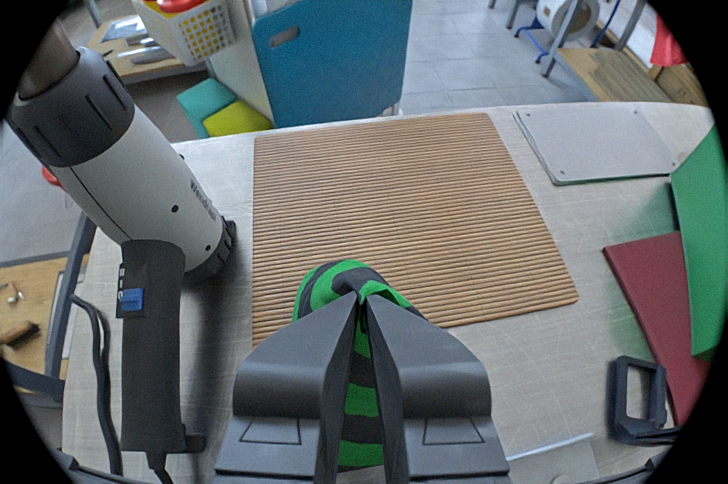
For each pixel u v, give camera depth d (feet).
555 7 5.563
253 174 1.143
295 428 0.211
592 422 0.753
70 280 2.348
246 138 1.255
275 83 2.590
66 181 0.534
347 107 3.461
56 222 4.455
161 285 0.702
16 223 4.464
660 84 5.224
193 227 0.771
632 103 1.388
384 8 2.883
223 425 0.766
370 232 1.021
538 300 0.905
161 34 2.398
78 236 2.530
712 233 0.842
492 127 1.256
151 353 0.646
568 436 0.740
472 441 0.200
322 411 0.222
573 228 1.042
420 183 1.117
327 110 3.262
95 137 0.493
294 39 2.444
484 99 5.682
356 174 1.139
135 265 0.677
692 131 1.315
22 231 4.385
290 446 0.199
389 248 0.992
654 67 5.199
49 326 2.990
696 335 0.805
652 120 1.333
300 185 1.116
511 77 6.039
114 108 0.506
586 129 1.255
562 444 0.700
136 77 5.299
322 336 0.288
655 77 5.244
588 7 5.542
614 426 0.743
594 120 1.285
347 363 0.369
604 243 1.012
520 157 1.198
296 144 1.214
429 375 0.223
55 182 3.656
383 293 0.450
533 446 0.734
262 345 0.263
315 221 1.043
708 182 0.901
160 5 2.123
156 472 0.623
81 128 0.468
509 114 1.319
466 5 7.590
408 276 0.946
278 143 1.217
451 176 1.132
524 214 1.051
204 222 0.809
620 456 0.704
